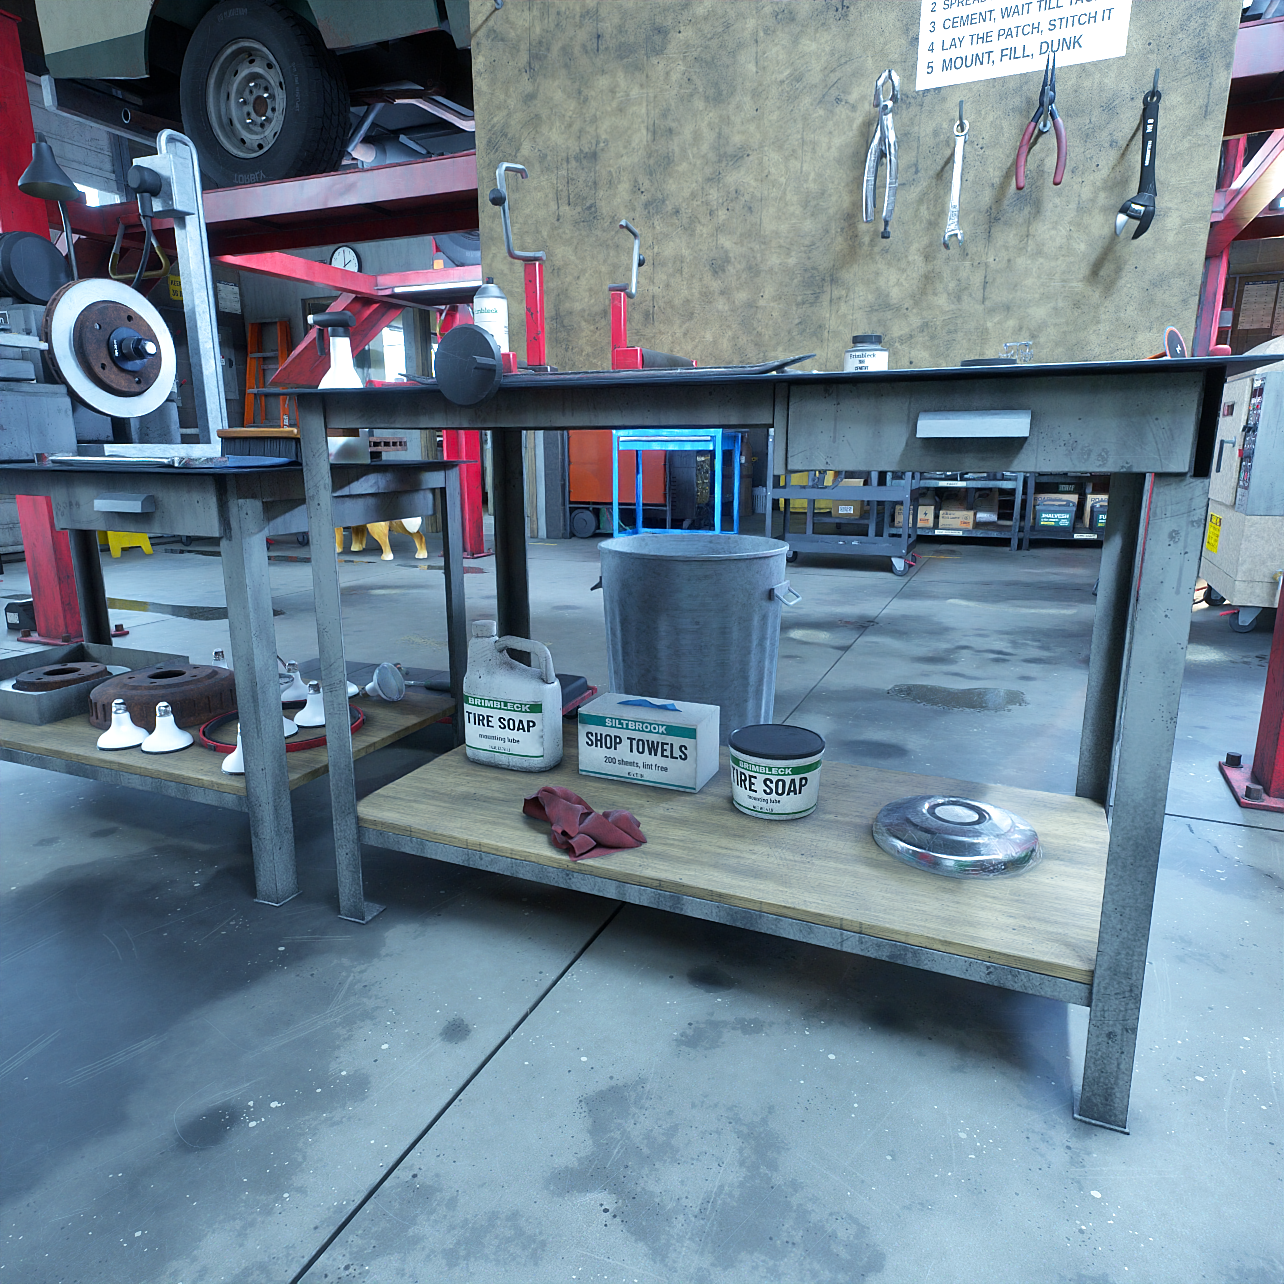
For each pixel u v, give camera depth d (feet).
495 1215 3.198
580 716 5.467
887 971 4.622
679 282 5.563
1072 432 3.128
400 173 10.239
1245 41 7.023
